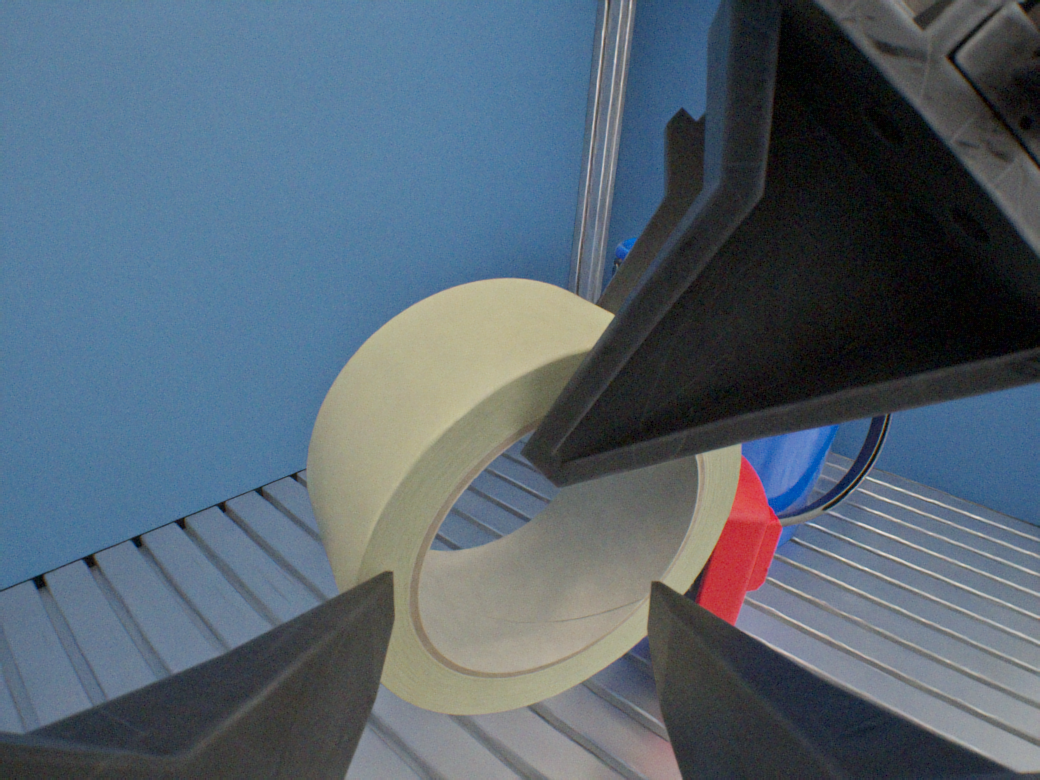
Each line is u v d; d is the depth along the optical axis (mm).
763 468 506
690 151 167
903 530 607
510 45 670
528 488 638
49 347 406
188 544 502
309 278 566
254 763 57
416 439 103
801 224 80
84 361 429
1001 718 383
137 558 478
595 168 841
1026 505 633
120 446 470
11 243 366
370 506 105
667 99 784
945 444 676
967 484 671
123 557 477
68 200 386
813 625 470
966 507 659
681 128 166
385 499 102
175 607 433
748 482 329
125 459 477
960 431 662
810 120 74
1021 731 374
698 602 337
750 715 63
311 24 482
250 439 570
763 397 89
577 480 107
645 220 856
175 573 467
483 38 636
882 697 402
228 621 427
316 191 541
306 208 539
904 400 74
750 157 65
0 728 319
